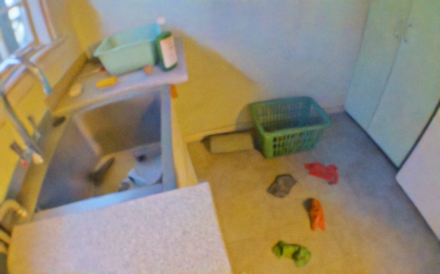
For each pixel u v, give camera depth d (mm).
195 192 453
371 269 1147
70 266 319
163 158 545
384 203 1465
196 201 438
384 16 1274
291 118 1935
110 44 967
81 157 745
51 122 684
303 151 1808
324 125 1565
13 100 448
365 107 1818
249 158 1767
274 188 1552
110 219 400
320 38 1533
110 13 961
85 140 790
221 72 1522
